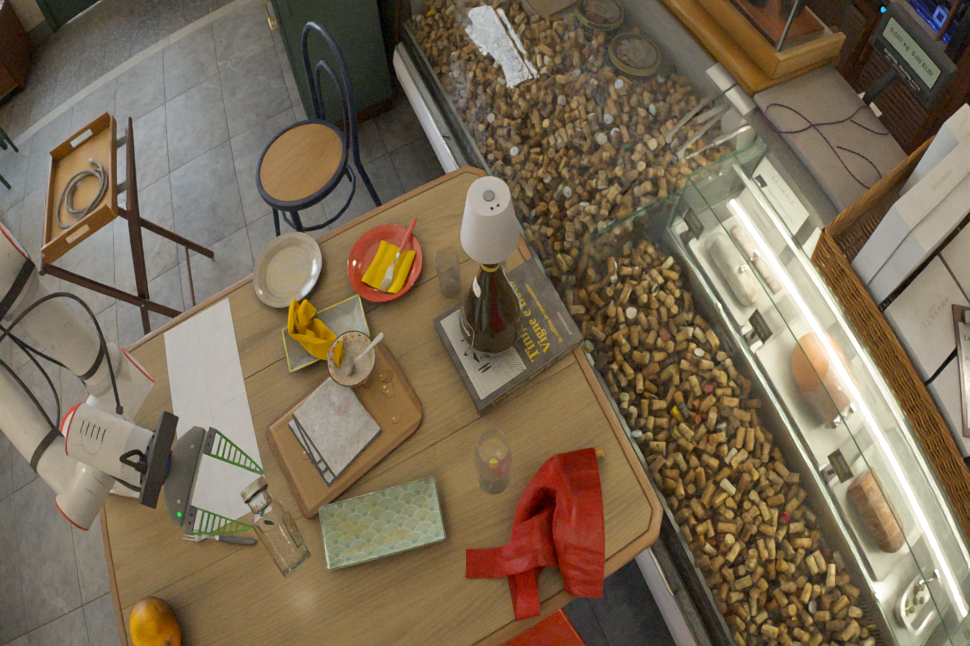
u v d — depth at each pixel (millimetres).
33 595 1647
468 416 1215
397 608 1042
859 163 1010
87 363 917
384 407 1212
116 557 1058
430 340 1293
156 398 1229
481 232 891
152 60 3005
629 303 1508
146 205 2472
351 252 1372
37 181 2614
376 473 1161
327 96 2388
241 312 1329
